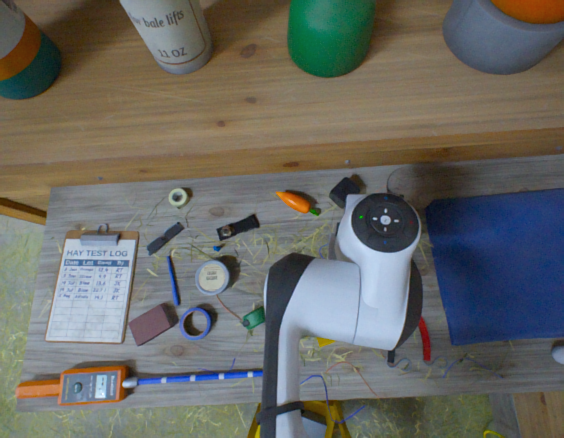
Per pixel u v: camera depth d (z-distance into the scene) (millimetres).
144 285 788
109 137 284
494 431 1398
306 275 313
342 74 285
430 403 1439
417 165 836
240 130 280
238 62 299
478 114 272
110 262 802
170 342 748
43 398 730
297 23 252
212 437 1447
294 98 286
